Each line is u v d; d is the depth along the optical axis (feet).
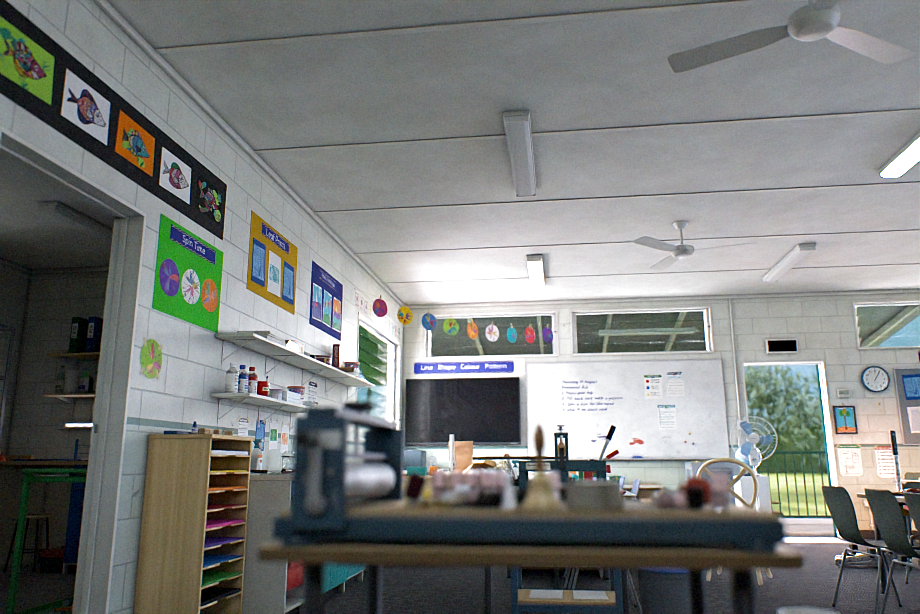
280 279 17.074
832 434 27.504
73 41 9.926
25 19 9.016
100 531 10.463
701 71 12.518
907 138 15.122
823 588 16.110
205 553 12.444
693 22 11.127
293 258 18.029
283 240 17.394
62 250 20.623
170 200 12.307
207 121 13.738
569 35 11.456
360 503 5.176
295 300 18.096
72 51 9.899
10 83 8.732
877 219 20.143
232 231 14.663
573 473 27.934
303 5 10.690
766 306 28.876
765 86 13.022
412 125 14.484
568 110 13.886
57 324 22.163
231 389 13.632
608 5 10.709
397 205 18.955
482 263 24.451
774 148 15.585
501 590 15.964
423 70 12.463
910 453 27.022
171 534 11.057
